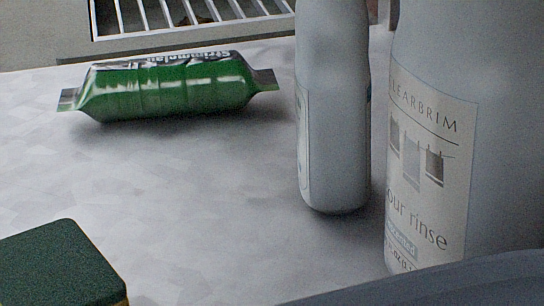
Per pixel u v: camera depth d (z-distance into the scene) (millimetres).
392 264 507
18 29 1674
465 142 410
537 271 297
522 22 381
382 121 713
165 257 560
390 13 884
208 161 670
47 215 613
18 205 627
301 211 599
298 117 569
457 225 435
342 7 520
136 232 587
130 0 1551
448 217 437
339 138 553
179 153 684
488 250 436
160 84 711
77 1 1337
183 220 597
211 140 700
